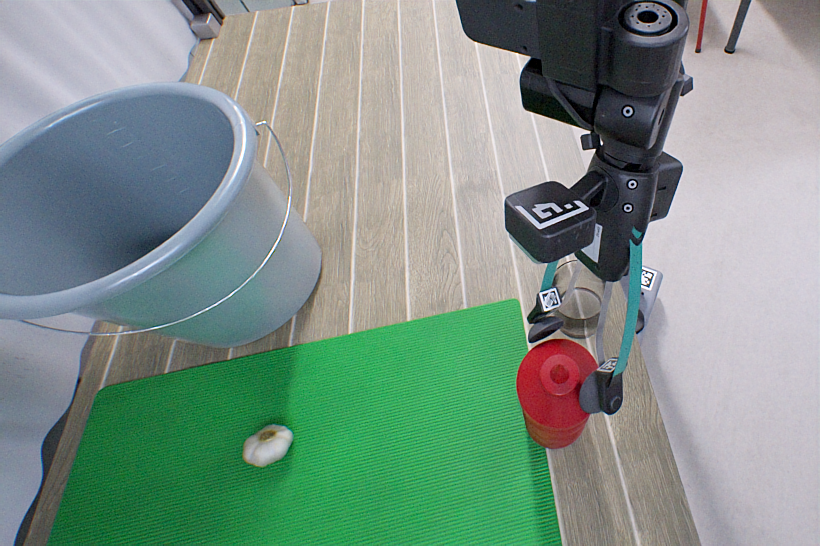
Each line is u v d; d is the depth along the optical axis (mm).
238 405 596
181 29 981
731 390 1274
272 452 535
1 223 488
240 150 489
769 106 1872
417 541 513
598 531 517
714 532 1098
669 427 1225
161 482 549
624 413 585
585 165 1722
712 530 1100
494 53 979
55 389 590
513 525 519
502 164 812
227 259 505
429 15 1058
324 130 865
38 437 575
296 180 801
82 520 530
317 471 553
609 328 646
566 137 844
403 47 996
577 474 548
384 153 831
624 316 655
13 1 641
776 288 1437
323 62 974
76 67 720
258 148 844
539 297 443
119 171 589
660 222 1578
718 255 1504
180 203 662
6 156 496
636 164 332
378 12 1068
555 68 262
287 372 618
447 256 714
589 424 578
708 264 1487
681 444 1203
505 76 939
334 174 807
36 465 558
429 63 965
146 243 640
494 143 840
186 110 568
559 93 284
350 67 963
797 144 1758
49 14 690
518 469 550
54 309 398
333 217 757
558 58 255
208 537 519
